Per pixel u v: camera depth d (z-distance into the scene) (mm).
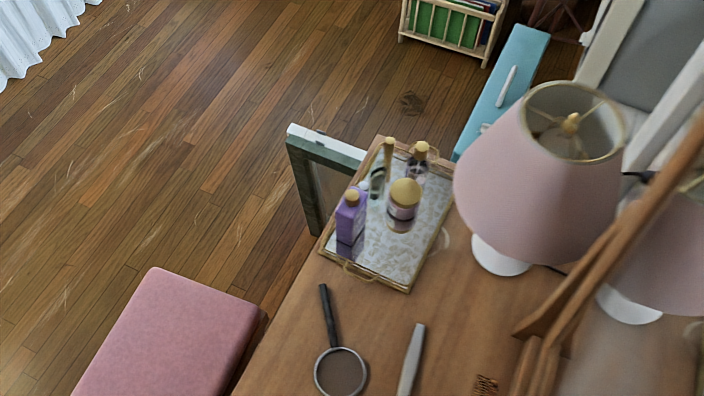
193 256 1846
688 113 860
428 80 2261
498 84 1565
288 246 1870
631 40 1126
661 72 1152
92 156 2044
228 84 2232
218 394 1199
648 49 1125
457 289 1009
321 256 1038
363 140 2101
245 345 1265
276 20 2425
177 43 2344
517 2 2509
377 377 927
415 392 915
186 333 1255
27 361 1663
